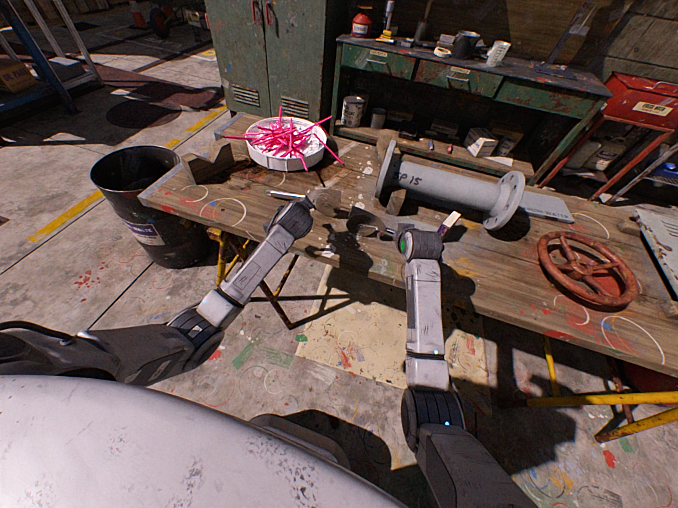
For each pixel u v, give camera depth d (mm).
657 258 832
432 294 485
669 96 1664
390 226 864
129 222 1255
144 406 116
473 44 1727
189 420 114
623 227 944
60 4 2383
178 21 4533
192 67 3493
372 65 1891
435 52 1788
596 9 1755
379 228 782
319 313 1465
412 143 2295
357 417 1172
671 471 1151
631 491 1095
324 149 1063
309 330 1400
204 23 4831
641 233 930
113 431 109
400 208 866
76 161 2091
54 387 117
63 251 1568
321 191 799
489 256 820
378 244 810
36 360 201
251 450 109
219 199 872
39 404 113
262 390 1205
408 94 2508
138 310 1386
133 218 1223
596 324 702
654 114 1744
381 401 1221
